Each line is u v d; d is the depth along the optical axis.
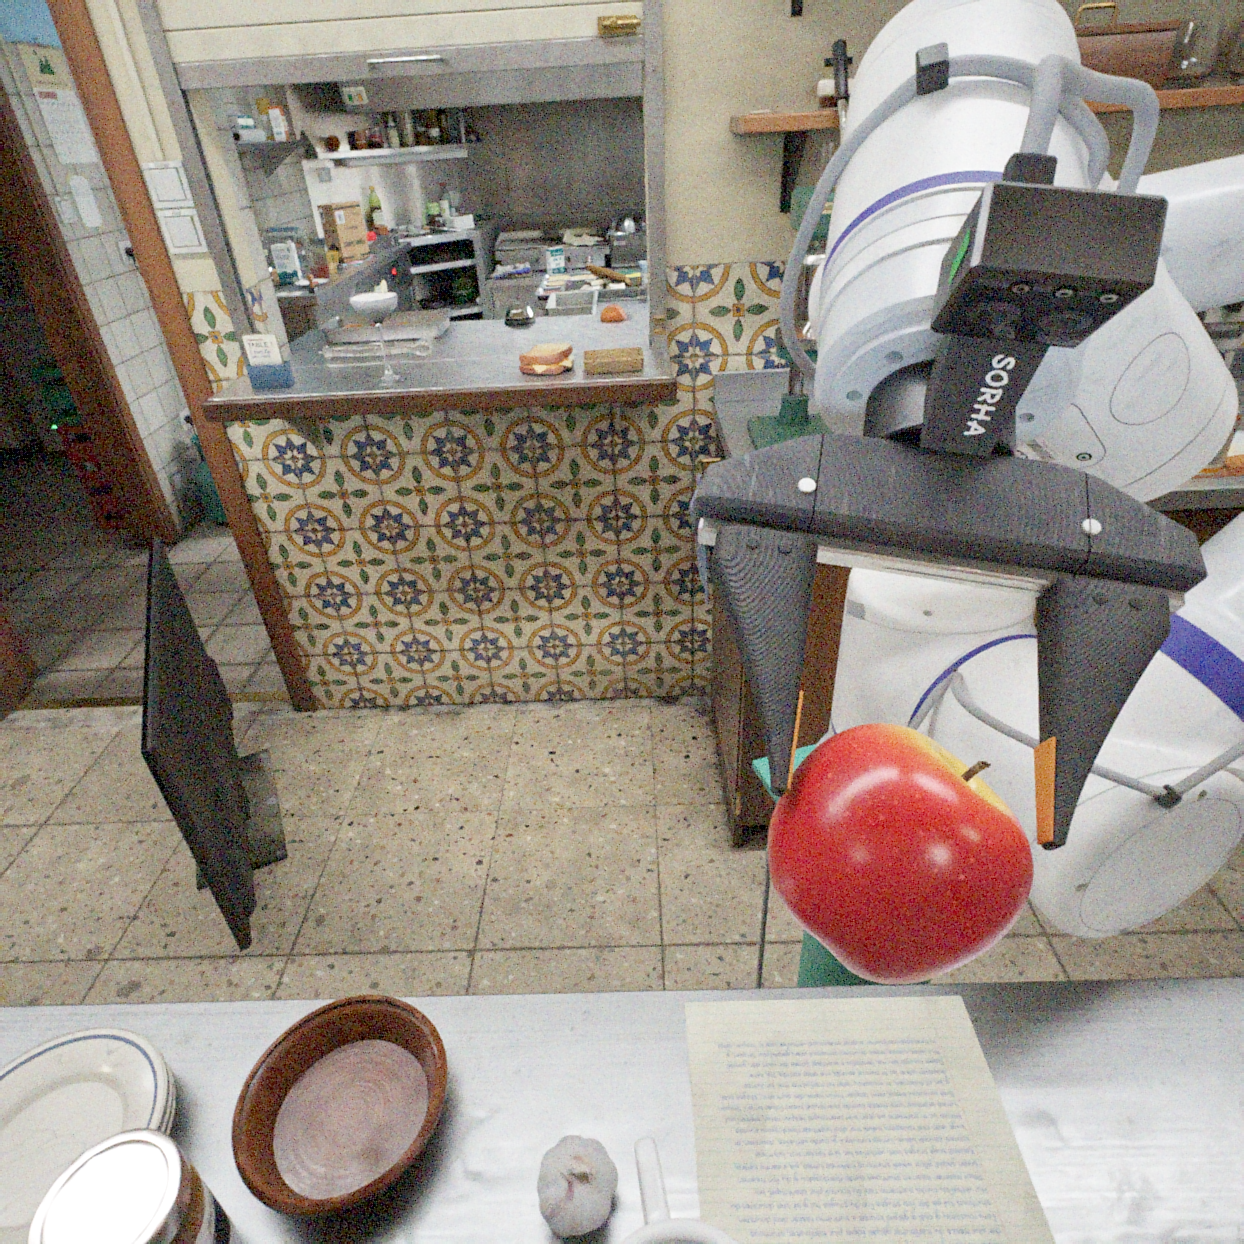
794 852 0.232
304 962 1.660
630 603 2.179
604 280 3.014
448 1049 0.580
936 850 0.210
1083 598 0.248
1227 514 1.358
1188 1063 0.545
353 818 2.003
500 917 1.730
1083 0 1.460
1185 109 1.551
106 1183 0.418
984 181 0.274
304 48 1.486
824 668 1.549
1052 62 0.204
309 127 4.932
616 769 2.105
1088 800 0.509
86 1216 0.406
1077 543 0.251
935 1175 0.496
